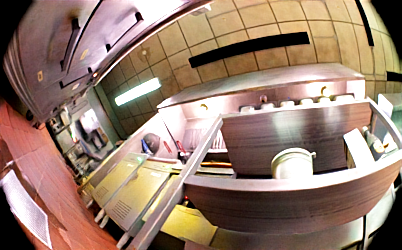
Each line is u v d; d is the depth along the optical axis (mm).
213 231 457
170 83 3298
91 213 832
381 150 114
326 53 1514
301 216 239
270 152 571
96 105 4459
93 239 341
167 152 2588
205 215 427
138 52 3145
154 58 3075
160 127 2507
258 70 2342
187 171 365
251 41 2041
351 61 1232
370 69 935
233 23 2027
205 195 327
